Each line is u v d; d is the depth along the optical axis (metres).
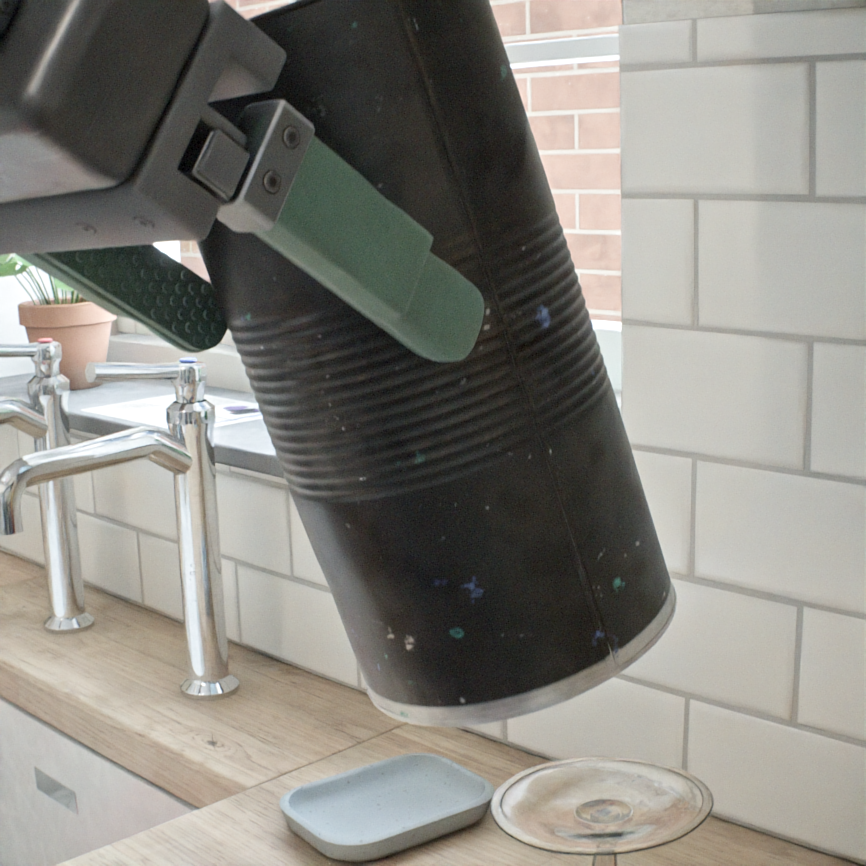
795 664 0.748
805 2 0.683
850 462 0.703
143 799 0.956
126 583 1.246
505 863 0.755
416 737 0.937
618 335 1.023
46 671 1.066
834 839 0.742
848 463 0.704
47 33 0.231
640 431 0.798
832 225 0.689
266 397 0.359
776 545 0.743
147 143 0.245
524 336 0.341
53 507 1.141
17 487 0.875
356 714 0.980
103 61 0.234
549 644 0.356
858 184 0.674
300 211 0.271
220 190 0.256
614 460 0.368
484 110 0.333
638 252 0.779
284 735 0.942
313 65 0.312
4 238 0.293
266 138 0.261
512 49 1.059
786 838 0.768
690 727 0.805
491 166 0.334
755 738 0.772
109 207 0.254
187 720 0.969
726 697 0.783
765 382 0.733
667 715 0.816
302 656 1.067
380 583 0.358
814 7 0.679
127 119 0.239
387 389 0.335
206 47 0.252
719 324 0.748
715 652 0.784
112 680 1.048
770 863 0.742
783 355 0.722
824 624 0.728
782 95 0.696
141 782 0.954
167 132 0.247
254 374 0.359
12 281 1.459
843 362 0.697
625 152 0.774
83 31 0.230
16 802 1.119
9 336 1.465
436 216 0.326
